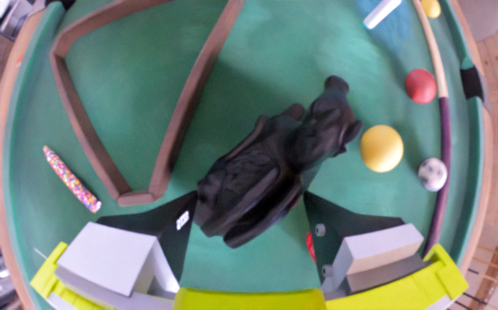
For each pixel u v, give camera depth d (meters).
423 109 0.216
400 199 0.206
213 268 0.187
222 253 0.189
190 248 0.187
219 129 0.195
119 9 0.174
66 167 0.174
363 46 0.212
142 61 0.192
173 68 0.194
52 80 0.181
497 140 0.469
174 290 0.072
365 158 0.177
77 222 0.177
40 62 0.172
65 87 0.159
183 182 0.190
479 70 0.199
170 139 0.162
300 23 0.207
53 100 0.181
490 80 0.490
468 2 0.572
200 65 0.166
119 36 0.191
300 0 0.209
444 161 0.201
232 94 0.197
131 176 0.186
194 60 0.196
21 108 0.149
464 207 0.209
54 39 0.183
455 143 0.221
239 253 0.190
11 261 0.116
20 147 0.161
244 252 0.191
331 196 0.199
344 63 0.208
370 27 0.205
